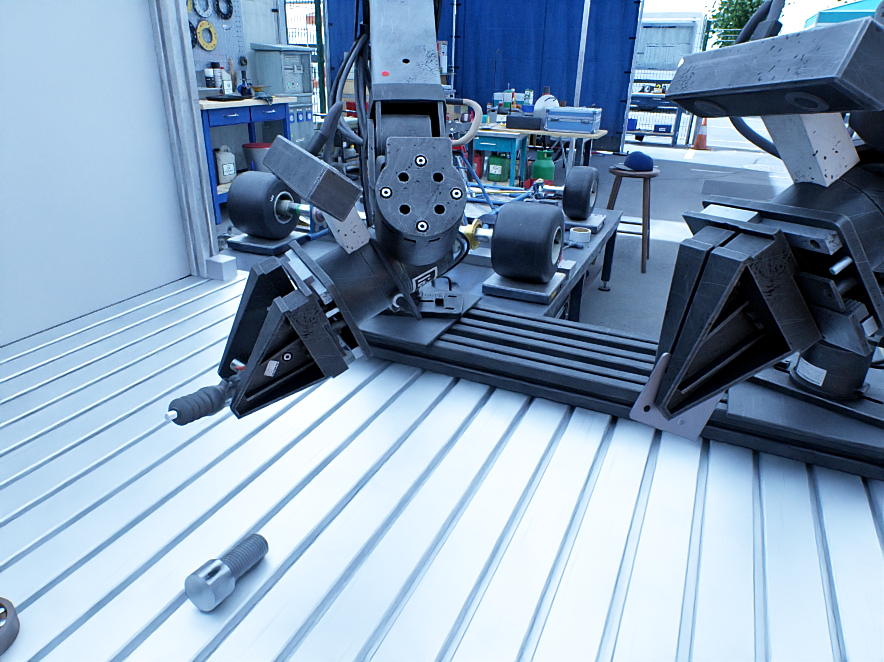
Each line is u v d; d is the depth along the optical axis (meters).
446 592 0.462
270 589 0.463
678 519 0.541
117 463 0.598
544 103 5.908
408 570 0.481
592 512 0.547
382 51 0.525
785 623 0.443
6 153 0.787
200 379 0.755
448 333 0.825
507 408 0.707
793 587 0.473
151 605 0.446
